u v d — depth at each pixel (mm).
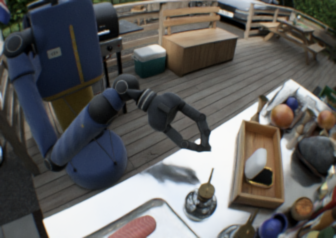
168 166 586
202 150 513
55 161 689
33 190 1284
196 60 2594
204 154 624
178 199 506
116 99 515
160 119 504
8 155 1492
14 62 614
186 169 580
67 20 723
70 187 1370
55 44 737
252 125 674
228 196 513
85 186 1344
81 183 1321
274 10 4224
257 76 2807
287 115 656
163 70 2658
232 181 550
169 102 506
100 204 476
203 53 2594
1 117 945
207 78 2639
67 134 601
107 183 1386
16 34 606
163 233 427
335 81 3163
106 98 523
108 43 1416
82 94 1227
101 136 1559
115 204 482
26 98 660
